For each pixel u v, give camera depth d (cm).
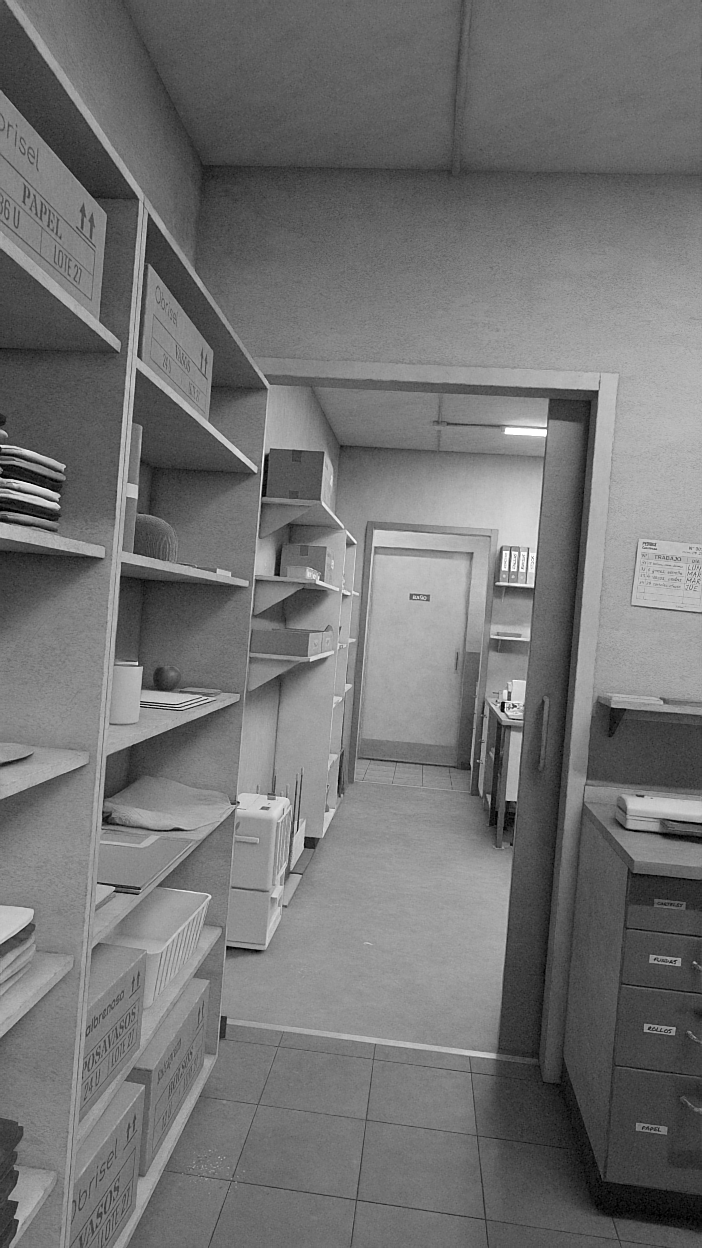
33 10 148.0
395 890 400.0
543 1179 197.3
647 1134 182.5
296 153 241.8
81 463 123.7
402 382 245.9
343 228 247.4
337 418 562.5
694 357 236.7
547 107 211.5
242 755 376.4
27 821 124.5
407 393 487.3
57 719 124.0
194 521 224.4
